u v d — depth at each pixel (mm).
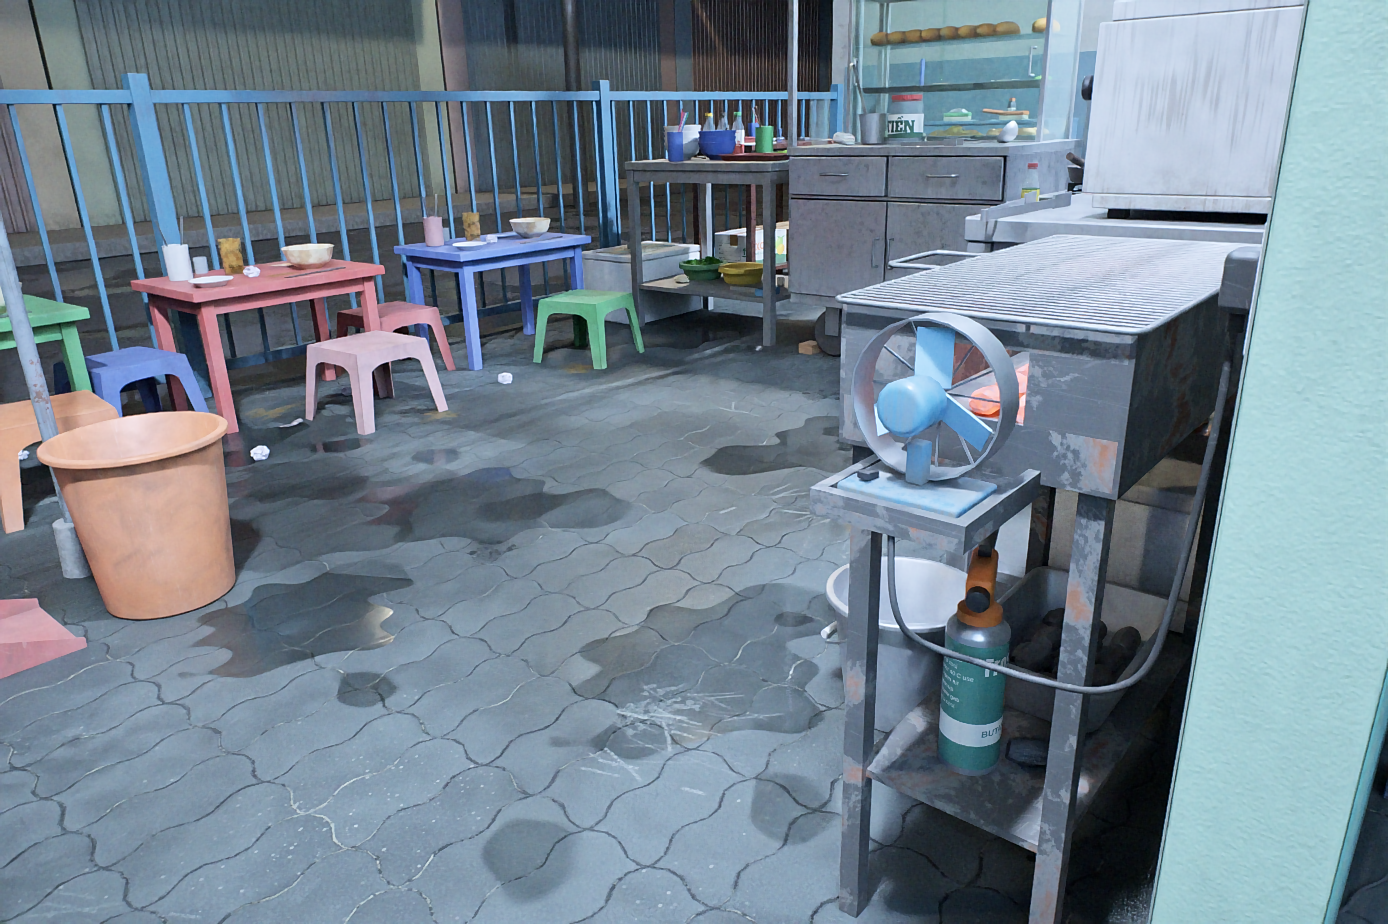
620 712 1575
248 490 2600
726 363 3801
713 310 4861
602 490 2527
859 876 1138
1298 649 593
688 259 4752
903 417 760
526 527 2309
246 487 2623
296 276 3155
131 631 1878
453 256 3637
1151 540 1463
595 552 2164
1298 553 578
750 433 2949
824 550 2140
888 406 766
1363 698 577
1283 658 600
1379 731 726
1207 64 1221
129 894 1227
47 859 1290
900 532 770
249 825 1343
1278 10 1159
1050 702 1148
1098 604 861
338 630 1859
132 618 1915
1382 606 557
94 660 1778
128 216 3229
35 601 1977
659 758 1459
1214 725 640
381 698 1633
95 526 1831
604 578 2039
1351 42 496
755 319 4614
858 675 1049
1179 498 1420
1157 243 1210
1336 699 587
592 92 4654
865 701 1055
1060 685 776
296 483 2642
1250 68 1193
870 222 3508
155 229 3317
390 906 1196
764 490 2495
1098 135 1326
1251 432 576
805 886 1208
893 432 770
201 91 3314
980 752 1066
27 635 1871
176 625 1896
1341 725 589
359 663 1742
